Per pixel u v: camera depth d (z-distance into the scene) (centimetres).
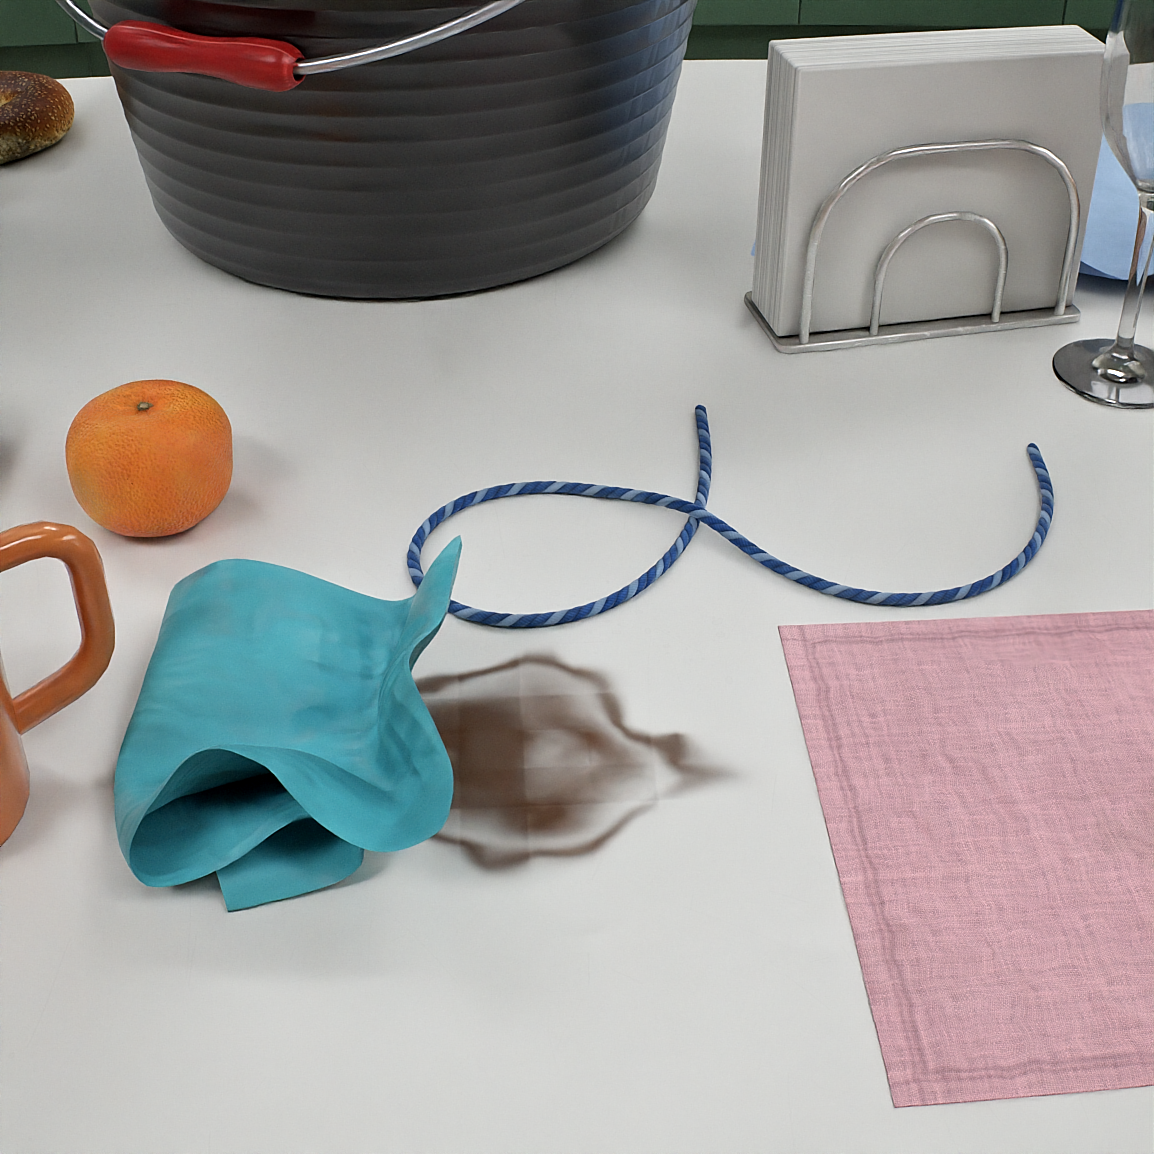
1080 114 68.6
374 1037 41.9
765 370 70.0
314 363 70.3
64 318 73.8
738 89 97.6
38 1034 41.6
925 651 54.7
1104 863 46.7
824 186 67.7
